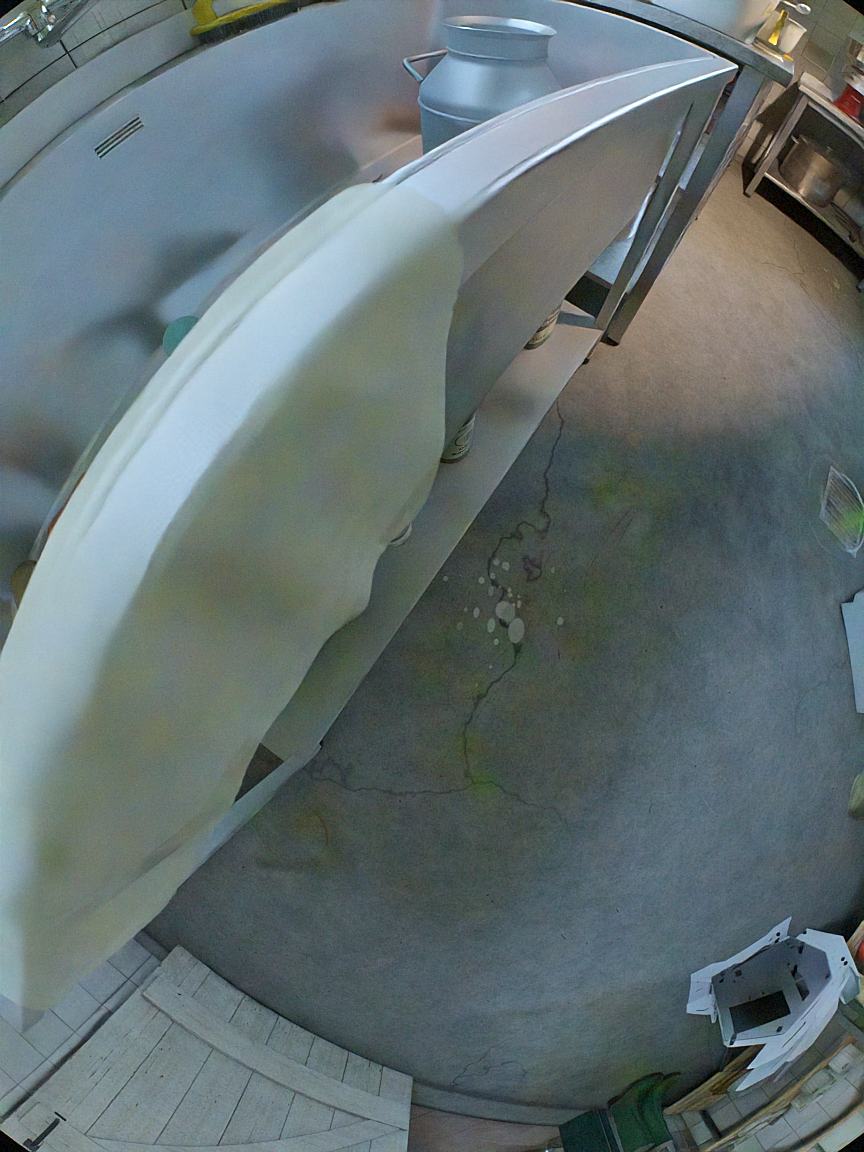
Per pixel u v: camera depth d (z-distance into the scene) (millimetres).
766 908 797
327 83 296
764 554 935
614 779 881
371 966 826
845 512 941
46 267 230
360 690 920
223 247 415
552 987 802
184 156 263
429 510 804
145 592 79
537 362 839
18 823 67
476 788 888
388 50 289
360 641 778
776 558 933
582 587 936
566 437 979
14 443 319
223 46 157
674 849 849
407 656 927
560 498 961
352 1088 592
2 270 184
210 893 856
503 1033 777
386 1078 693
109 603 80
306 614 172
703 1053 691
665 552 941
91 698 76
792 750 866
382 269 84
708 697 897
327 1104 496
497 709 909
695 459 968
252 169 348
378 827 880
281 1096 468
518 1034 774
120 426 77
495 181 94
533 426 821
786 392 993
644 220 517
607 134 113
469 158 95
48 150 136
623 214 393
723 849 840
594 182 228
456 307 205
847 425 979
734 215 1105
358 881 862
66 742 74
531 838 869
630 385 995
